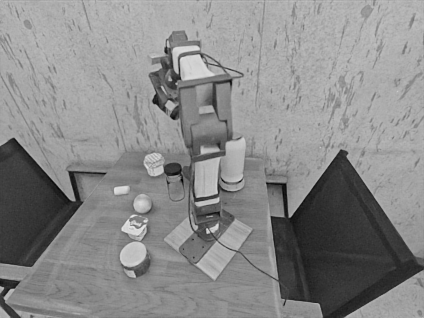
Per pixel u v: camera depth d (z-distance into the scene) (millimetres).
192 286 552
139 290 549
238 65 801
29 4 772
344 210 752
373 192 1045
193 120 387
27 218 1043
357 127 875
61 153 1161
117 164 1004
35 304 531
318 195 924
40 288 562
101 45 822
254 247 635
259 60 782
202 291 542
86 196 1336
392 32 685
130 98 931
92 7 754
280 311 500
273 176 1036
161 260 613
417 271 488
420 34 677
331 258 753
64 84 932
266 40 744
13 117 1066
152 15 745
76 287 561
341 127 883
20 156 1058
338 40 717
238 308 508
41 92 968
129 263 535
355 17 676
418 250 1232
